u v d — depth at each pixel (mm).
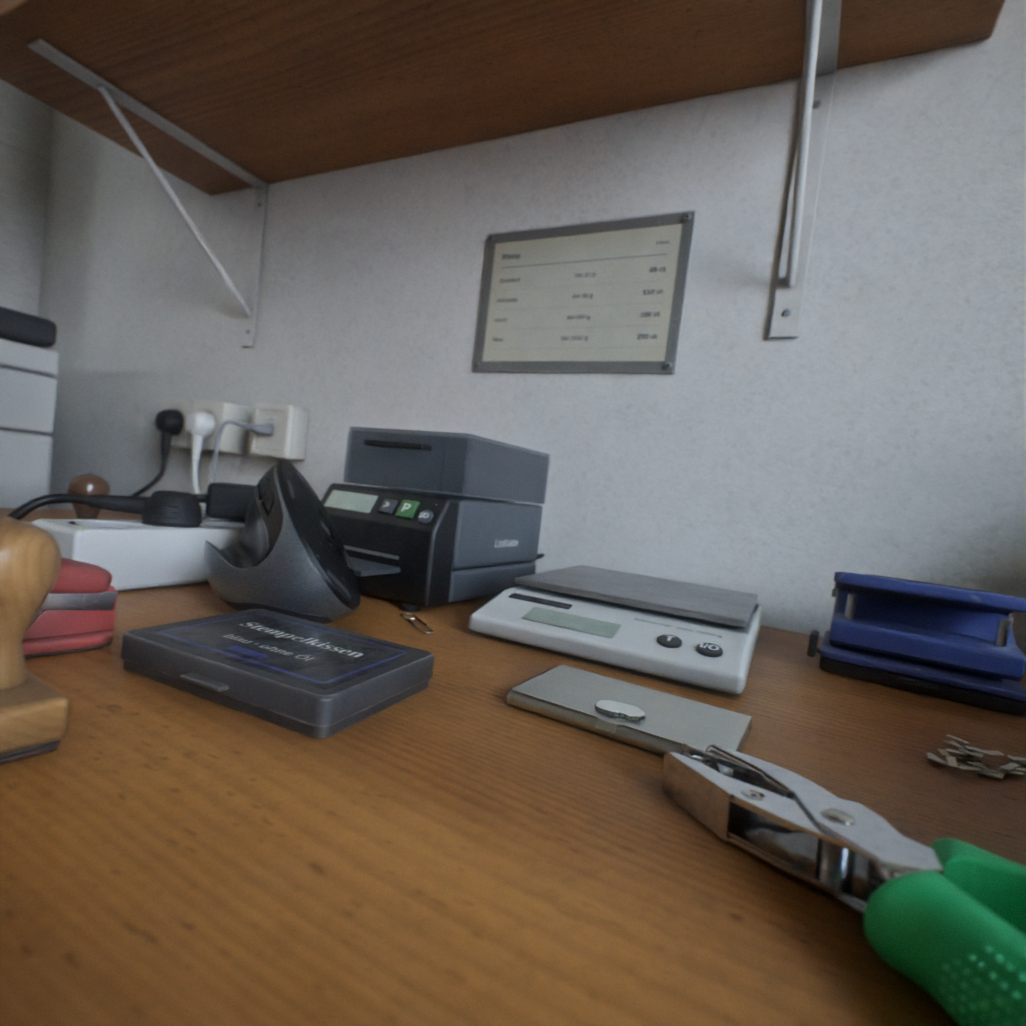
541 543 639
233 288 816
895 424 489
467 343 683
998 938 108
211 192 883
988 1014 101
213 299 893
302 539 317
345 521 450
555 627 349
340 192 775
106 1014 96
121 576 372
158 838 141
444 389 698
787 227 523
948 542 472
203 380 904
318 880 133
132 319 990
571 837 162
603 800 184
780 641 460
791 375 526
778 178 531
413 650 268
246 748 191
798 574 523
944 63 474
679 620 363
